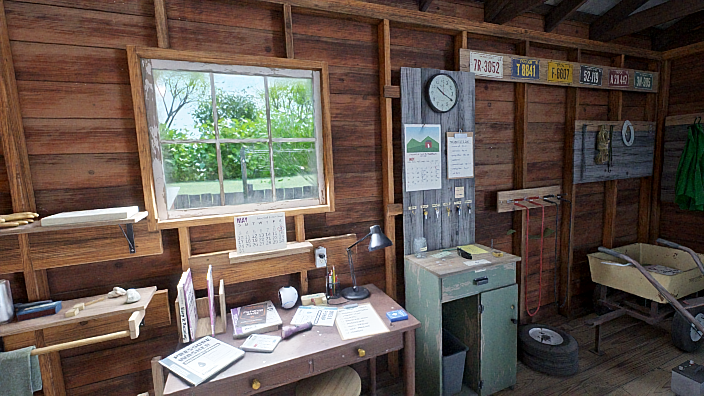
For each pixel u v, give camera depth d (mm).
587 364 2251
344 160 1952
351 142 1960
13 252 1323
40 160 1398
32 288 1357
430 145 2033
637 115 3094
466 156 2141
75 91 1423
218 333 1466
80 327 1436
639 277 2335
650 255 2880
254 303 1819
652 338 2526
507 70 2255
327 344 1352
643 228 3224
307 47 1803
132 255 1489
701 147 2719
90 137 1459
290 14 1666
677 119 2928
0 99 1265
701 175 2745
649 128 3006
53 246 1372
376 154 2033
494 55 2194
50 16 1367
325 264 1818
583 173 2688
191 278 1566
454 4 2159
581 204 2887
